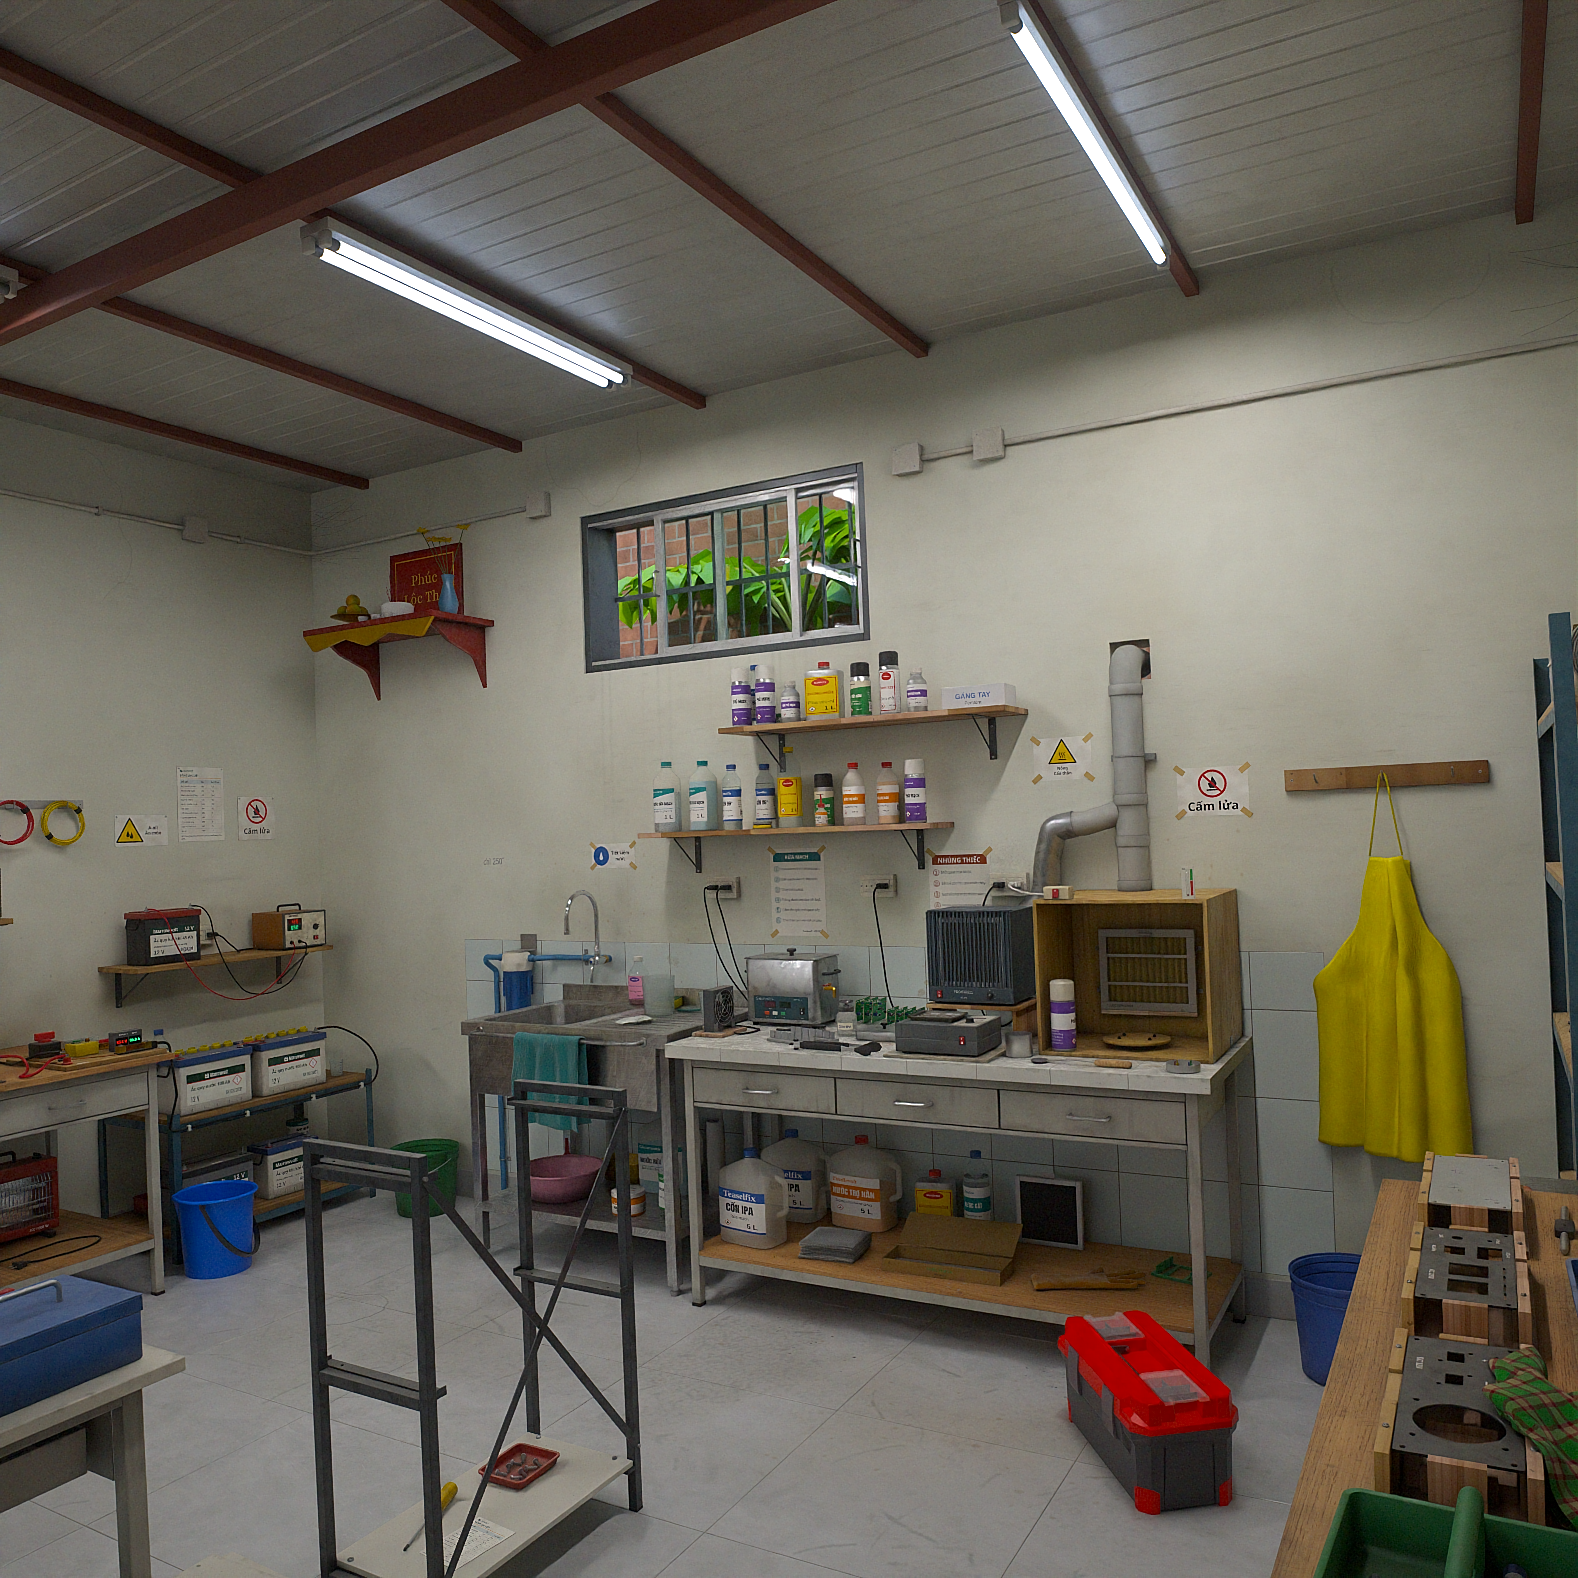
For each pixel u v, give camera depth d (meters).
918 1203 3.852
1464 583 3.276
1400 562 3.353
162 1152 4.728
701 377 4.275
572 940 4.747
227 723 5.078
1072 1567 2.360
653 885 4.564
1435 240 3.311
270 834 5.231
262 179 2.765
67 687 4.496
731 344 3.990
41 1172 3.982
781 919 4.295
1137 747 3.604
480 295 3.418
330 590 5.430
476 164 2.841
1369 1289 1.515
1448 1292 1.354
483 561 4.988
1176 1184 3.631
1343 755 3.421
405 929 5.185
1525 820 3.201
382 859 5.255
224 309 3.552
